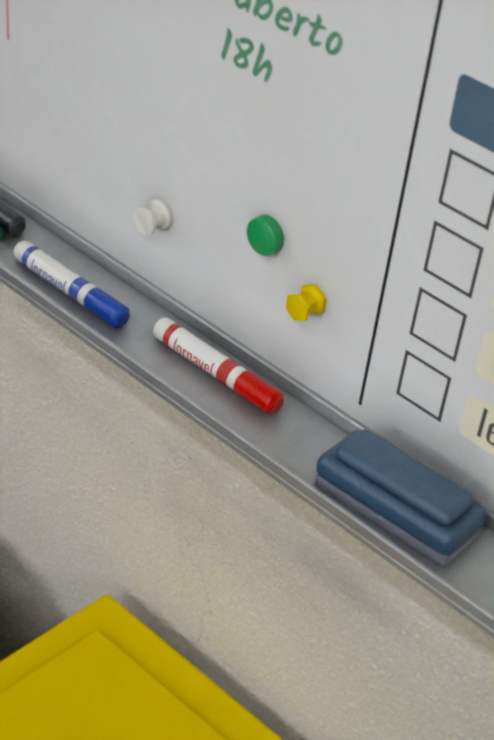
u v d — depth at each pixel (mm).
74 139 1190
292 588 1266
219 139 1067
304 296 1053
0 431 1518
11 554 1616
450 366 997
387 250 993
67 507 1484
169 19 1051
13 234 1242
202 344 1129
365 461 1014
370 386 1062
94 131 1167
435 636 1156
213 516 1306
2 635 1721
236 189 1076
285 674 1329
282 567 1263
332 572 1216
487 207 916
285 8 966
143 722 1321
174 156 1110
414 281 988
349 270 1028
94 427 1385
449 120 908
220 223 1105
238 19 1002
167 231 1154
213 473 1278
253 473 1237
